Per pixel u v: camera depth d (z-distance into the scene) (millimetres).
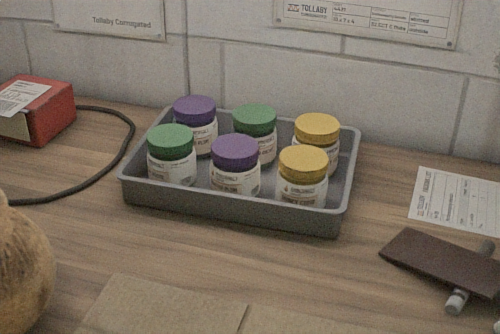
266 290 709
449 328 657
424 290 708
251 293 704
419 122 971
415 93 945
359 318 672
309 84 992
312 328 652
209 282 718
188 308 674
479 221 817
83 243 773
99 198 854
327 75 974
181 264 744
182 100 918
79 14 1038
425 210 838
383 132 1001
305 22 928
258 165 820
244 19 961
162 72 1062
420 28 879
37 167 918
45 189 870
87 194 861
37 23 1080
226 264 745
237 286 714
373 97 971
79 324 650
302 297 699
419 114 963
